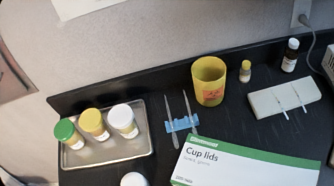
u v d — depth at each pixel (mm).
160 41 580
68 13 453
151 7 494
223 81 566
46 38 490
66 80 619
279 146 530
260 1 524
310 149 501
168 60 640
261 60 687
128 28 528
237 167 400
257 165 394
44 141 870
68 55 550
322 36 640
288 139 535
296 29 623
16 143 851
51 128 799
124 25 519
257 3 529
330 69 564
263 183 370
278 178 368
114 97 695
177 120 612
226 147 429
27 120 730
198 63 604
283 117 576
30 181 1315
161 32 557
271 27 604
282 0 527
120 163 581
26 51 500
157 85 689
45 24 459
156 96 694
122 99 710
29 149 911
